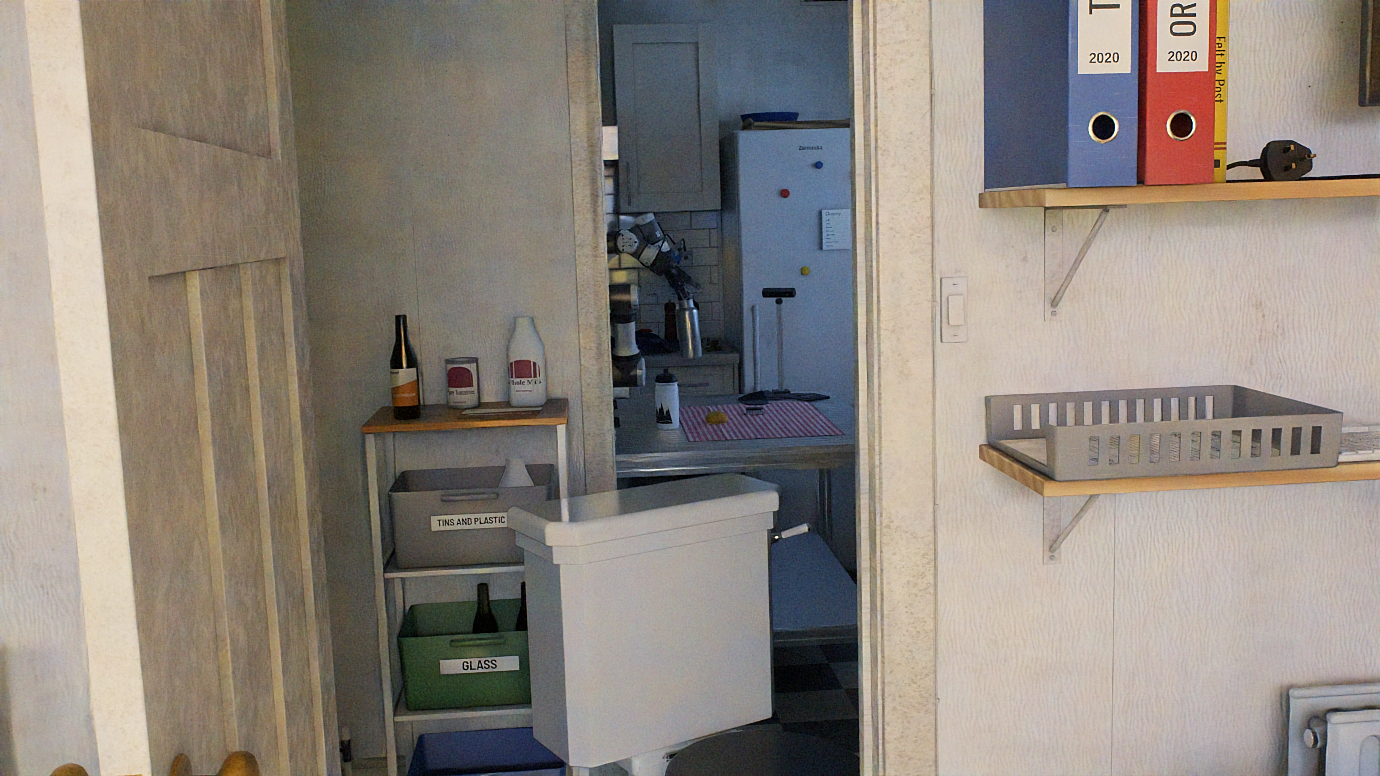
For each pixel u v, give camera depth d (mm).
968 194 1648
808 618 3790
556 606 2388
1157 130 1365
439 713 2768
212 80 1209
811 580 4179
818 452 3642
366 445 2674
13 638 1620
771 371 4830
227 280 1231
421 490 2958
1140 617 1745
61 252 837
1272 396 1609
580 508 2437
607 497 2525
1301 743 1702
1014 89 1516
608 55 5239
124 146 899
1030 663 1740
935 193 1645
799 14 5282
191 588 1054
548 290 2960
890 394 1665
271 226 1400
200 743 1057
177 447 1034
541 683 2485
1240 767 1788
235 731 1139
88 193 835
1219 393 1706
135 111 964
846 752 2323
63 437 1593
